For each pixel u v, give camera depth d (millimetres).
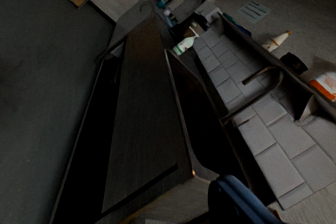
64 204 674
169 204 570
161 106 665
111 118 1153
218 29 1663
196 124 1012
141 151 576
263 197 694
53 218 626
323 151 687
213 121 964
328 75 745
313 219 595
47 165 856
